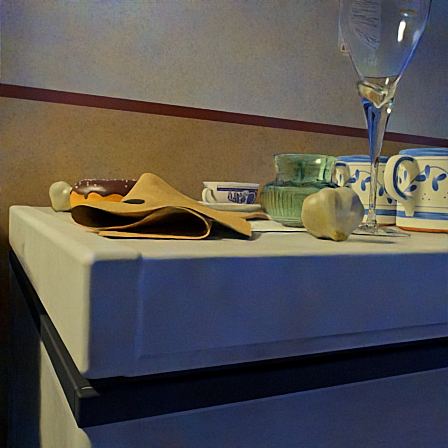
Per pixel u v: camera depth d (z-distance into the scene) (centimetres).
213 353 27.3
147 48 93.6
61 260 30.0
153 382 27.0
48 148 87.1
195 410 27.8
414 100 124.4
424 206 52.7
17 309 63.2
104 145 91.4
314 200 37.1
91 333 24.2
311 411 31.5
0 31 81.8
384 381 34.1
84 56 88.7
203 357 27.0
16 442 61.4
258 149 105.7
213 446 28.5
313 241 36.5
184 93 97.5
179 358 26.4
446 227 52.0
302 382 30.9
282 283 29.1
